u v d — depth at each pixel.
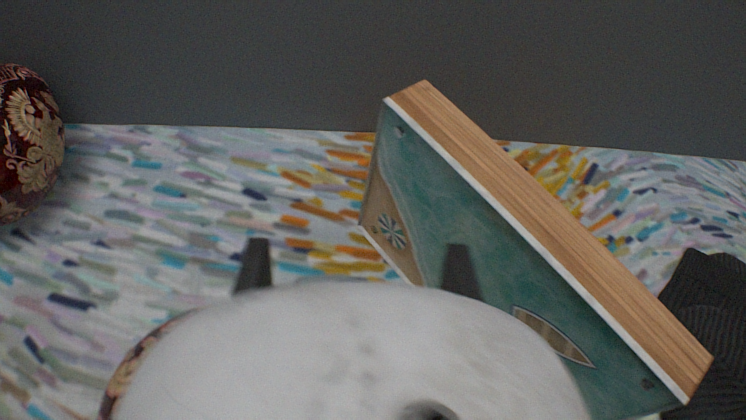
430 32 0.236
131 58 0.233
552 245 0.152
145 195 0.251
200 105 0.268
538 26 0.235
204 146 0.275
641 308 0.144
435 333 0.057
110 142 0.267
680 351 0.137
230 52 0.237
